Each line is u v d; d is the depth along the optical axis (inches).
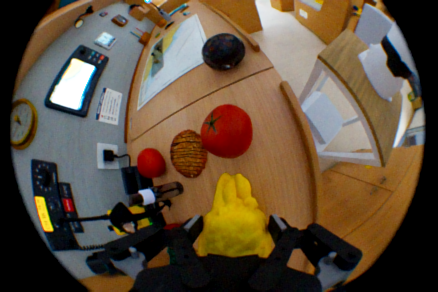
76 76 4.59
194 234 2.71
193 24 11.26
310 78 9.95
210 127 4.74
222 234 2.78
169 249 5.69
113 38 10.07
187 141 7.40
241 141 4.15
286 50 34.10
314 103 20.55
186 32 11.29
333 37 15.82
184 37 11.04
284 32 34.85
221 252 2.15
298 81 31.22
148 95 11.36
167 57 11.43
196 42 9.51
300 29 30.61
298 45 31.49
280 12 36.32
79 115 5.88
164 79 10.38
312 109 20.71
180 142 7.63
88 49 5.32
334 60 5.03
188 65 9.07
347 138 19.54
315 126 19.92
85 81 6.34
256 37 41.26
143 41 18.81
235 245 2.28
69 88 3.78
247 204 4.01
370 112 2.70
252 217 3.19
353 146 17.41
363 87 3.13
